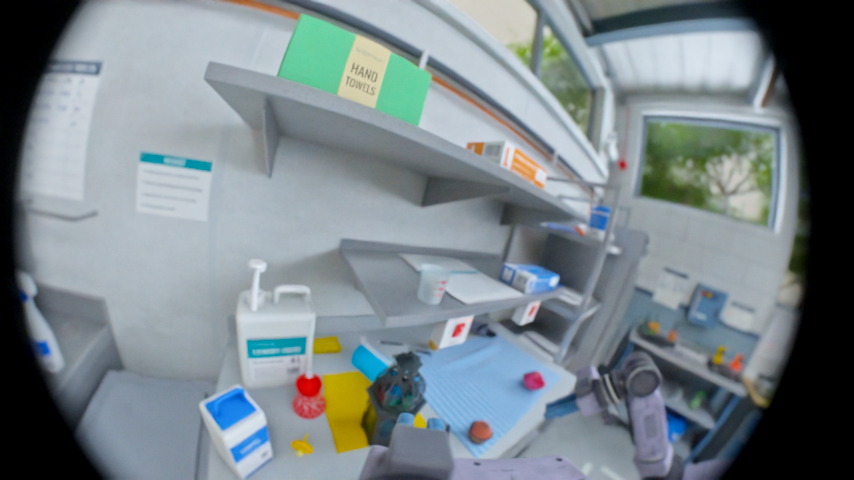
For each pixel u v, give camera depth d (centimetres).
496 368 75.6
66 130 19.2
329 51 25.5
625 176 186.6
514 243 123.7
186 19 31.6
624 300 97.1
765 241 62.0
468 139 88.8
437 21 68.3
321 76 26.1
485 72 85.2
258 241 58.9
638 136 173.0
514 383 68.0
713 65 73.0
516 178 48.1
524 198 68.1
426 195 82.6
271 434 33.3
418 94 34.3
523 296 66.8
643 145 174.6
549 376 73.0
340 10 48.4
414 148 38.7
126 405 23.8
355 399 50.9
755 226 71.0
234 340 55.4
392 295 48.4
